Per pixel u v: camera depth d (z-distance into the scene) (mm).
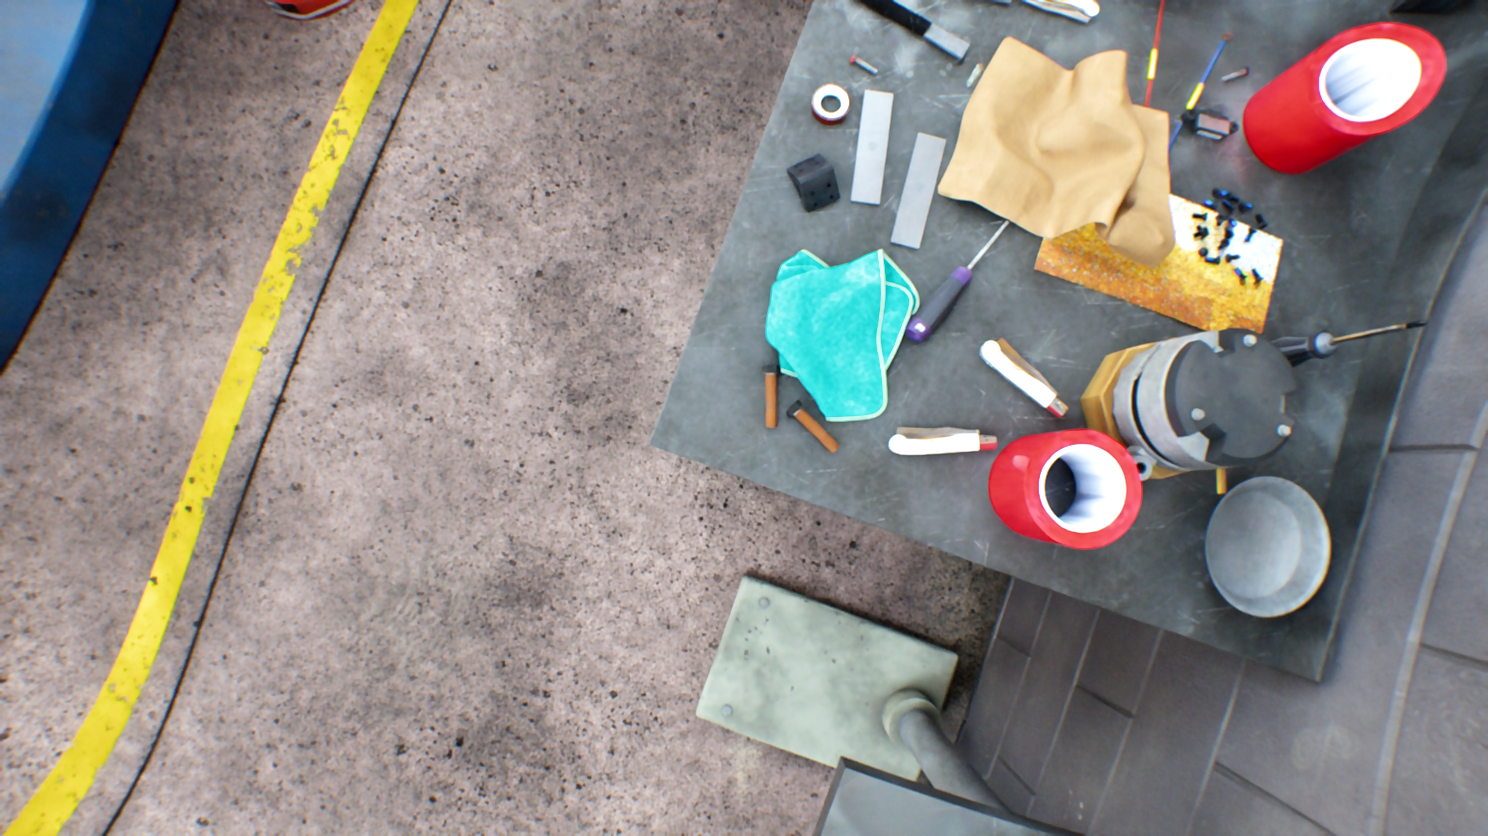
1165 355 704
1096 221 766
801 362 811
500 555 1706
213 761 1664
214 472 1719
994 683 1583
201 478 1718
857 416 829
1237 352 662
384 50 1805
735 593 1700
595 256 1764
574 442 1728
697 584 1702
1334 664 757
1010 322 840
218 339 1746
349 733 1672
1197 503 824
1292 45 870
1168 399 676
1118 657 1170
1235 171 856
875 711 1636
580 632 1692
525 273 1760
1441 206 823
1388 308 829
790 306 808
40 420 1729
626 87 1797
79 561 1701
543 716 1677
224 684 1679
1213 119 842
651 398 1736
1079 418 832
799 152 856
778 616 1652
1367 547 768
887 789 673
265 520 1711
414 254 1763
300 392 1735
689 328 1750
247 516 1711
